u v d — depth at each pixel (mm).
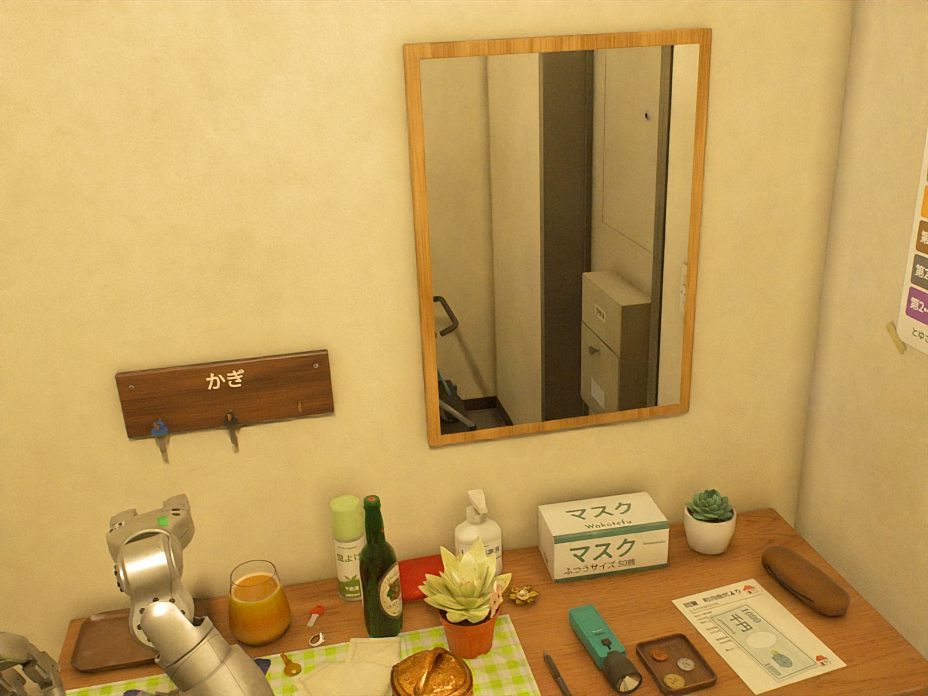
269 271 1244
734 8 1246
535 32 1201
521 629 1305
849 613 1307
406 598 1365
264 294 1255
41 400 1243
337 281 1270
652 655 1234
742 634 1271
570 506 1455
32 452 1268
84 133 1130
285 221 1224
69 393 1248
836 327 1416
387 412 1362
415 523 1445
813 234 1404
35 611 1360
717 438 1509
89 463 1292
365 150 1211
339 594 1394
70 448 1277
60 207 1156
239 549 1395
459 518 1459
